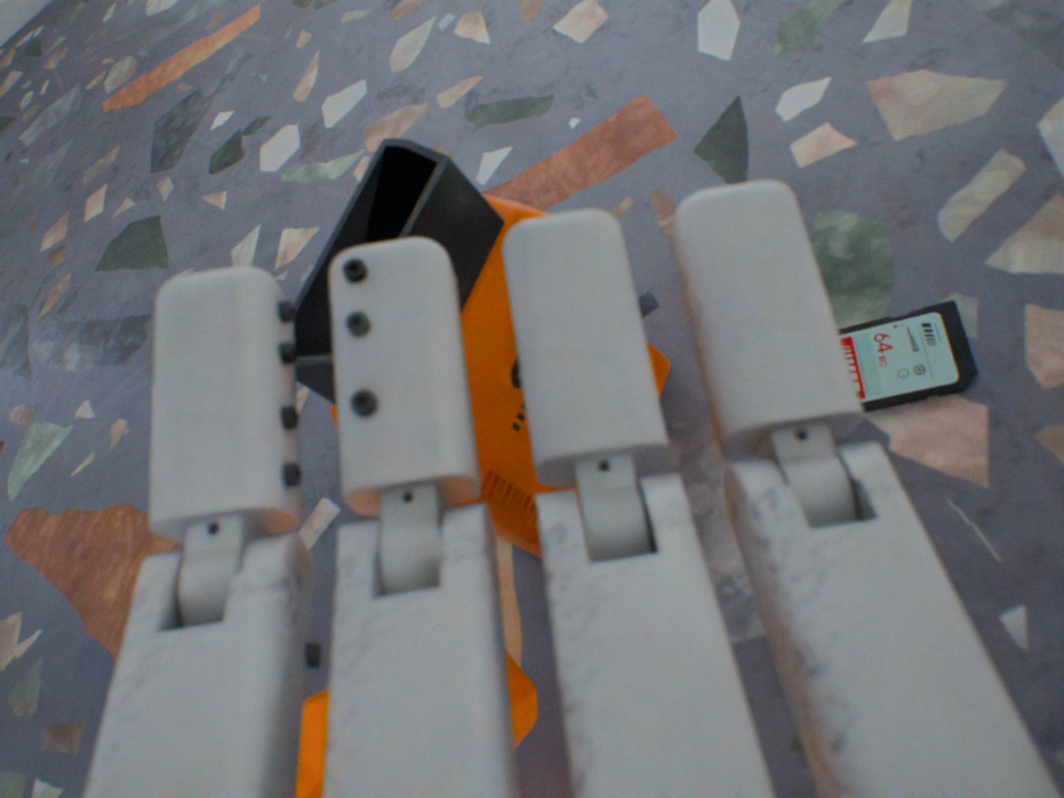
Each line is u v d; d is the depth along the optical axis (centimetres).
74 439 36.4
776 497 7.6
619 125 28.4
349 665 7.0
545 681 21.0
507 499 17.7
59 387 39.0
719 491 21.0
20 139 55.3
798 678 6.8
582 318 8.5
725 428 8.4
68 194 47.8
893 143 22.8
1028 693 16.1
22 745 29.5
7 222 50.4
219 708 6.9
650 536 7.9
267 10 45.5
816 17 26.2
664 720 6.4
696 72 27.7
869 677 6.4
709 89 27.0
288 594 7.9
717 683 6.5
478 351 15.9
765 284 8.5
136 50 52.2
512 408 16.9
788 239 8.7
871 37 24.8
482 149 31.4
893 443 19.4
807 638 6.7
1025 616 16.7
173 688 7.0
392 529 8.1
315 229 34.4
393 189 15.1
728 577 19.9
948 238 20.9
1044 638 16.4
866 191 22.6
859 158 23.2
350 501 8.4
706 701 6.4
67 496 34.8
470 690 6.7
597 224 9.0
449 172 14.8
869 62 24.4
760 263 8.6
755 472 8.0
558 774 19.9
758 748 6.3
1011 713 6.1
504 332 16.2
